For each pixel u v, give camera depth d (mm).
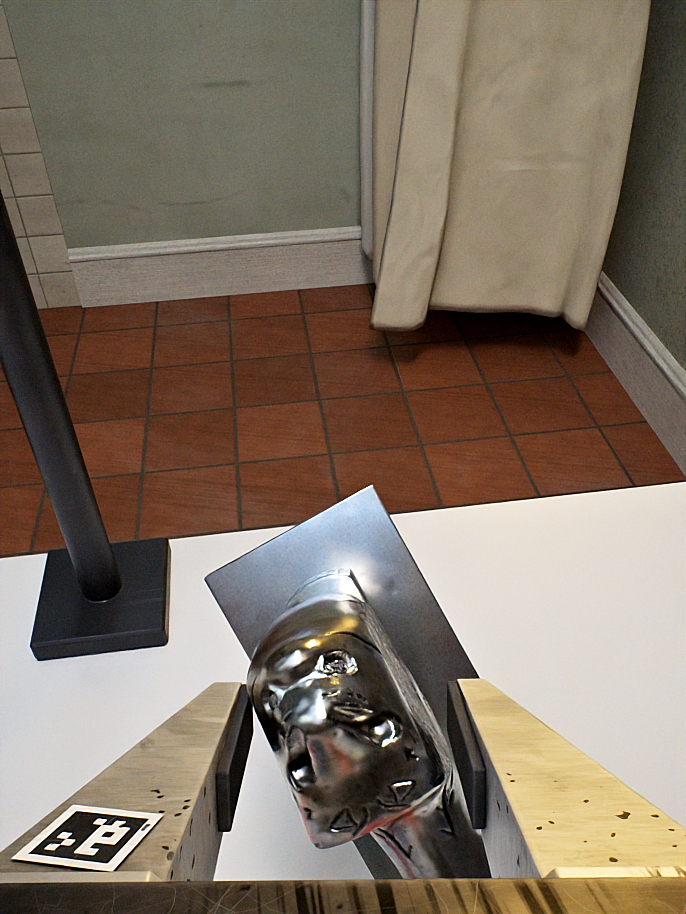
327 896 63
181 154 2083
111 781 112
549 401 1913
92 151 2049
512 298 1861
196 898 63
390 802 129
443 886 64
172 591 388
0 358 283
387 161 1821
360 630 139
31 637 356
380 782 128
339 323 2211
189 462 1773
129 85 1959
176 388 1992
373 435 1830
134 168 2091
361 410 1904
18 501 1690
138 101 1986
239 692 151
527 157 1636
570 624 367
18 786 314
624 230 1893
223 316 2255
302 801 129
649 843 94
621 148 1619
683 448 1695
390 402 1925
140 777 114
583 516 420
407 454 1776
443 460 1757
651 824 98
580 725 328
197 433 1852
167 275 2283
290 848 293
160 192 2141
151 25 1881
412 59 1500
